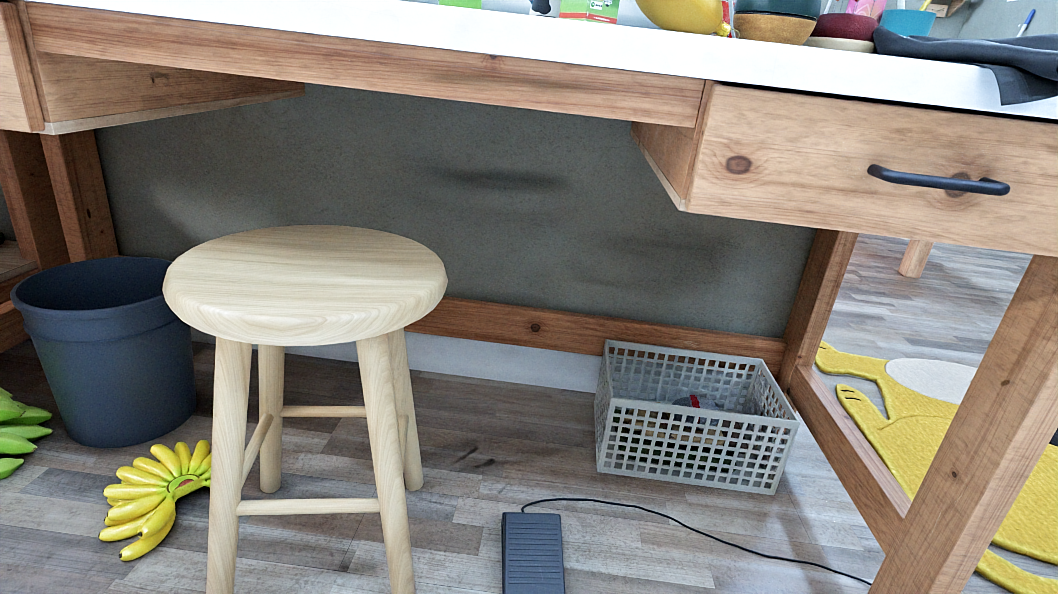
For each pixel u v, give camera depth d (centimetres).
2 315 102.4
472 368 133.7
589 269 122.9
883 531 81.9
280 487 96.6
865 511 86.7
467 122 112.4
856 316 195.6
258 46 51.4
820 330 113.4
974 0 468.5
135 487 87.1
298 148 117.0
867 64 45.3
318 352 135.0
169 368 101.6
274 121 115.1
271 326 55.0
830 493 110.0
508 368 133.0
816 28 56.5
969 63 45.5
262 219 123.8
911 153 49.1
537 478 105.2
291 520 90.5
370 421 67.8
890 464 118.2
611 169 114.1
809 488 110.7
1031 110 45.8
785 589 88.3
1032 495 113.8
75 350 91.0
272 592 78.8
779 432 102.1
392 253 74.7
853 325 188.0
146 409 100.5
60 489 91.3
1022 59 43.5
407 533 74.3
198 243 127.2
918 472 116.8
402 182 118.2
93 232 120.0
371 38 47.3
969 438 67.7
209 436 106.3
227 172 120.1
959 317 205.1
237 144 117.6
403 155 116.0
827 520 103.2
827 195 51.0
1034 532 104.0
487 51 47.0
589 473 108.0
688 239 118.7
